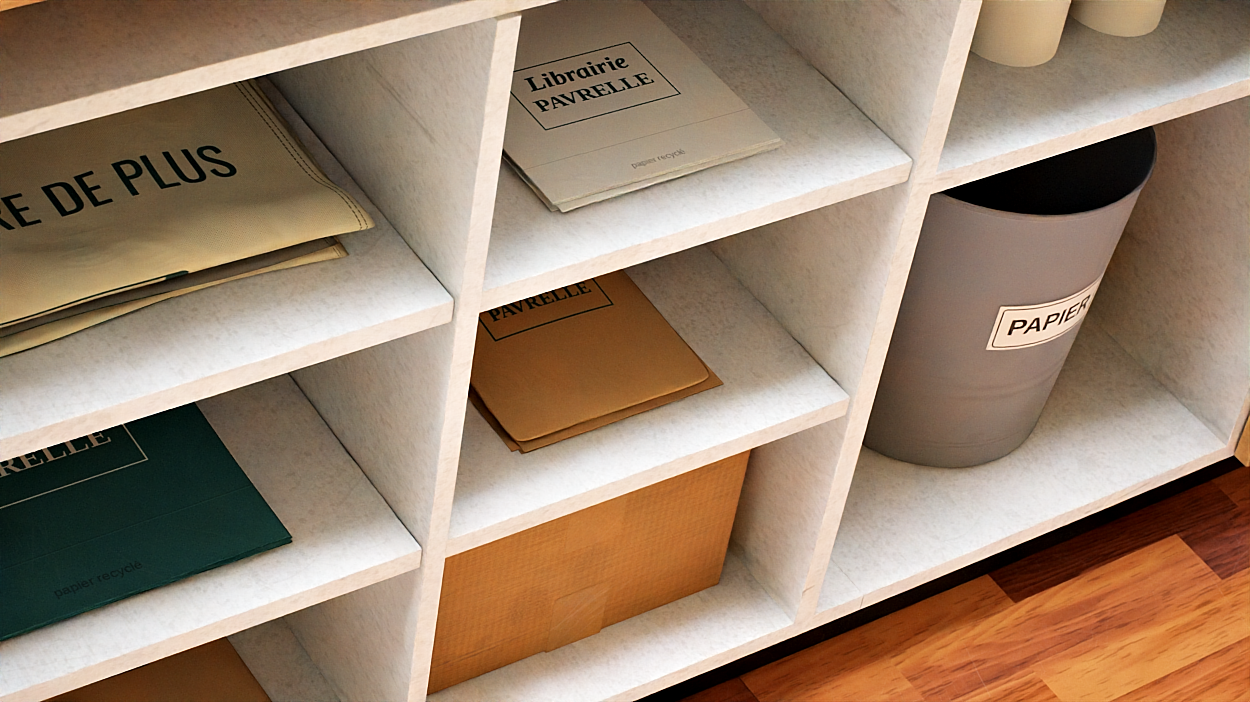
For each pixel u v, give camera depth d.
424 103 1.597
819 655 2.250
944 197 2.055
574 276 1.684
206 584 1.727
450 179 1.596
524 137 1.751
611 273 1.991
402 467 1.771
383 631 1.877
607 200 1.728
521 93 1.787
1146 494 2.427
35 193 1.626
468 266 1.615
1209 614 2.350
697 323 1.991
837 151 1.804
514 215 1.703
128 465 1.785
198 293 1.606
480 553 1.919
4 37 1.395
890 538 2.197
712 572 2.111
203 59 1.403
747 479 2.109
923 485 2.250
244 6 1.444
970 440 2.244
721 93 1.819
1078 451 2.310
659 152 1.760
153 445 1.803
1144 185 2.108
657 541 2.038
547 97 1.788
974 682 2.250
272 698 1.978
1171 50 1.996
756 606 2.118
